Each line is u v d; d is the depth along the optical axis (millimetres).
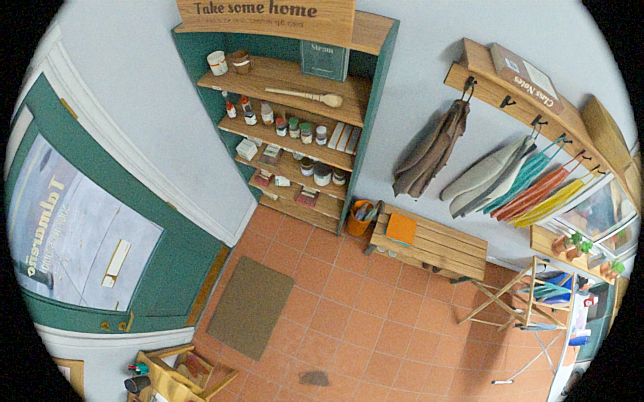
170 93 851
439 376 1499
